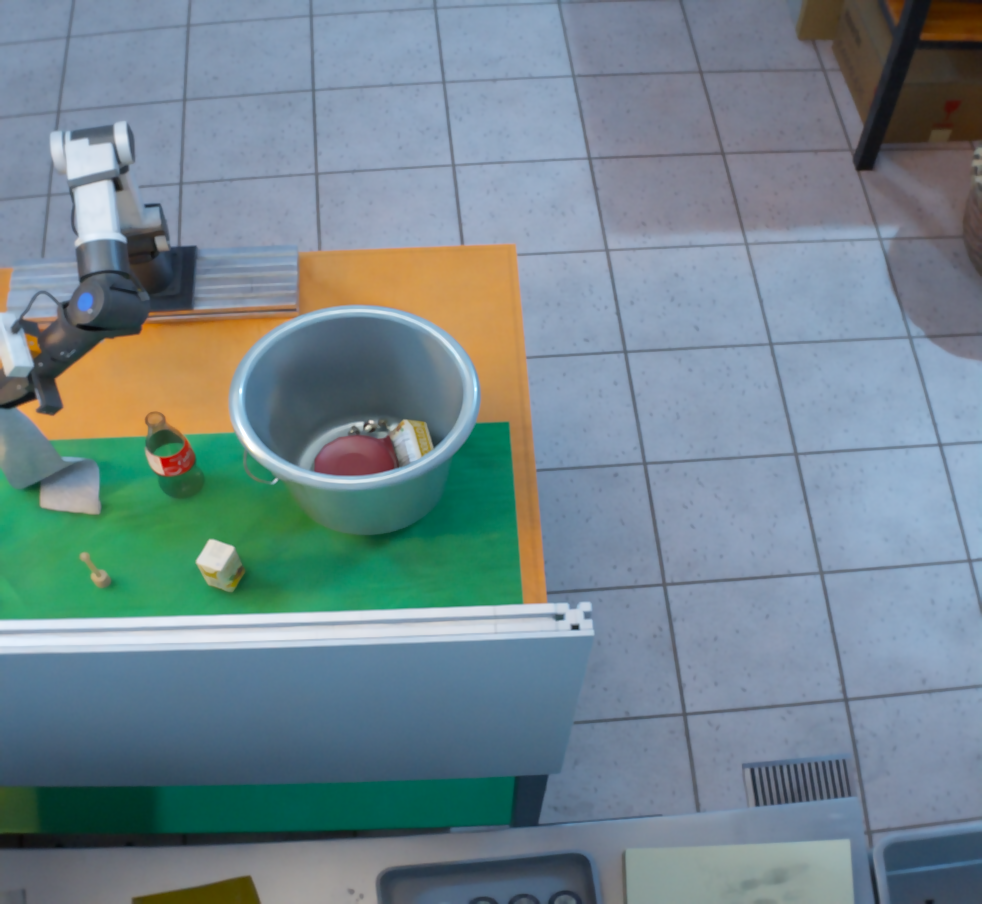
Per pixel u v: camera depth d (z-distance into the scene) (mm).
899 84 3152
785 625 2921
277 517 2053
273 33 3697
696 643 2905
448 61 3642
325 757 1735
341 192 3439
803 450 3110
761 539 3012
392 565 2019
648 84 3605
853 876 1847
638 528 3025
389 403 2085
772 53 3663
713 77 3619
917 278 3324
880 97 3202
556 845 1874
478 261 2259
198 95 3594
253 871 1857
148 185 3457
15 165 3494
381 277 2246
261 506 2061
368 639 1316
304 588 2003
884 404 3163
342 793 2532
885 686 2857
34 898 1833
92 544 2034
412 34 3690
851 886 1793
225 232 3385
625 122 3543
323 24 3711
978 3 3025
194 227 3393
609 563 2988
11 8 3770
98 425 2125
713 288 3307
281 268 2206
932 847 1946
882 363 3213
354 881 1851
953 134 3496
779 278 3321
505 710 1555
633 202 3423
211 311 2183
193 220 3403
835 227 3392
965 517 3033
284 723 1573
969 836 1900
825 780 2764
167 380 2160
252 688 1437
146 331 2202
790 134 3529
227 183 3455
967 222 3221
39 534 2041
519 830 1884
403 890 1845
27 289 2201
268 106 3573
